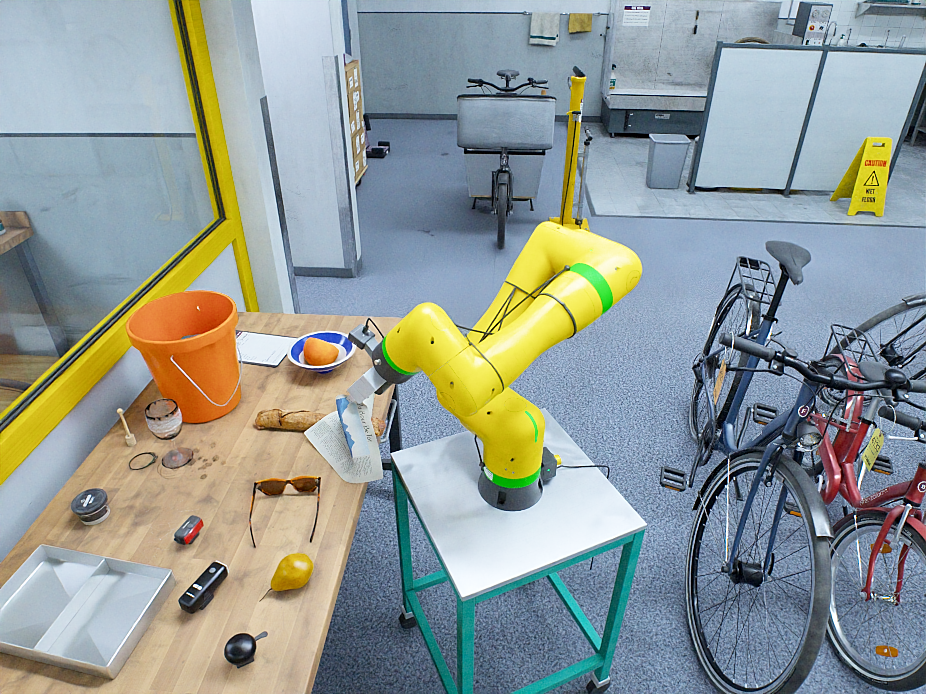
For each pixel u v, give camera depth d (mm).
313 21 3242
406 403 2932
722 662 1848
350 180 3806
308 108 3492
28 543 1253
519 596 2051
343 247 3946
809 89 4961
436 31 7333
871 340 3401
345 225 3863
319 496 1323
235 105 2257
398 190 5533
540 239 1431
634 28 7121
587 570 2137
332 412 1622
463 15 7217
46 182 2477
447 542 1330
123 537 1270
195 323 1651
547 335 1227
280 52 3339
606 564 2157
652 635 1927
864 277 4070
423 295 3847
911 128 7479
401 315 3637
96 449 1497
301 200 3797
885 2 6566
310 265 4038
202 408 1552
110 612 1117
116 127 2333
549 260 1421
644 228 4778
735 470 1879
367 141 6508
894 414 1577
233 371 1579
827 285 3969
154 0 2080
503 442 1313
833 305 3742
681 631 1938
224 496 1370
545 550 1312
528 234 4672
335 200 3781
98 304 2785
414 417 2844
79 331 2877
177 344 1408
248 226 2519
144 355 1461
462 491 1457
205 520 1311
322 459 1472
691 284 3976
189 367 1465
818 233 4712
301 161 3663
